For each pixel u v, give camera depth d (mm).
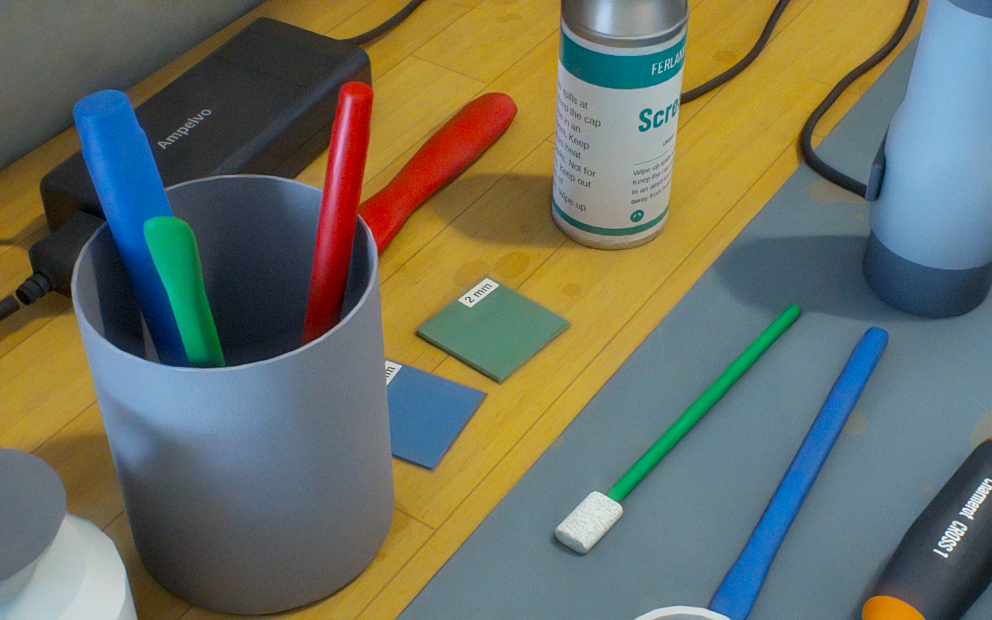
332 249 401
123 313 427
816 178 589
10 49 583
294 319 458
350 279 431
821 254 554
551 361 513
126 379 375
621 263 553
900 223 509
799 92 639
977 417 491
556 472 473
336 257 403
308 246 435
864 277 544
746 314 529
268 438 384
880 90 636
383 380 417
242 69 594
